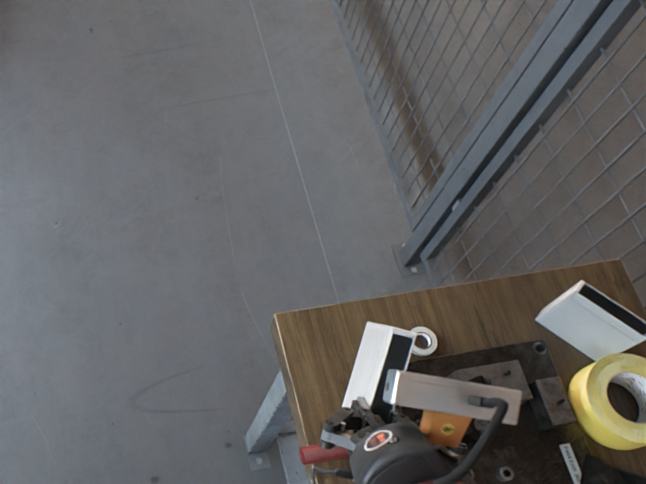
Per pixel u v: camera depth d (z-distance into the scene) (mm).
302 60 2276
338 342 1039
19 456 1776
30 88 2237
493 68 2260
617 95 2214
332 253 1999
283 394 1236
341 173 2105
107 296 1949
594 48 1126
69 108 2205
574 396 986
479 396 465
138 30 2330
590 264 1087
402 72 2255
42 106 2209
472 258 1990
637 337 933
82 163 2124
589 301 945
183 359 1876
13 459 1773
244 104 2208
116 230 2032
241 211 2055
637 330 928
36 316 1927
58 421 1811
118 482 1749
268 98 2217
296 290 1954
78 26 2338
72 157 2132
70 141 2155
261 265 1985
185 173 2108
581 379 981
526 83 1294
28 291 1957
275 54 2287
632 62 2266
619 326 939
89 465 1766
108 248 2009
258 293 1951
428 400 468
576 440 968
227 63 2273
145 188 2087
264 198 2072
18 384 1851
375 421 599
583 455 959
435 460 449
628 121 2175
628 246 2003
